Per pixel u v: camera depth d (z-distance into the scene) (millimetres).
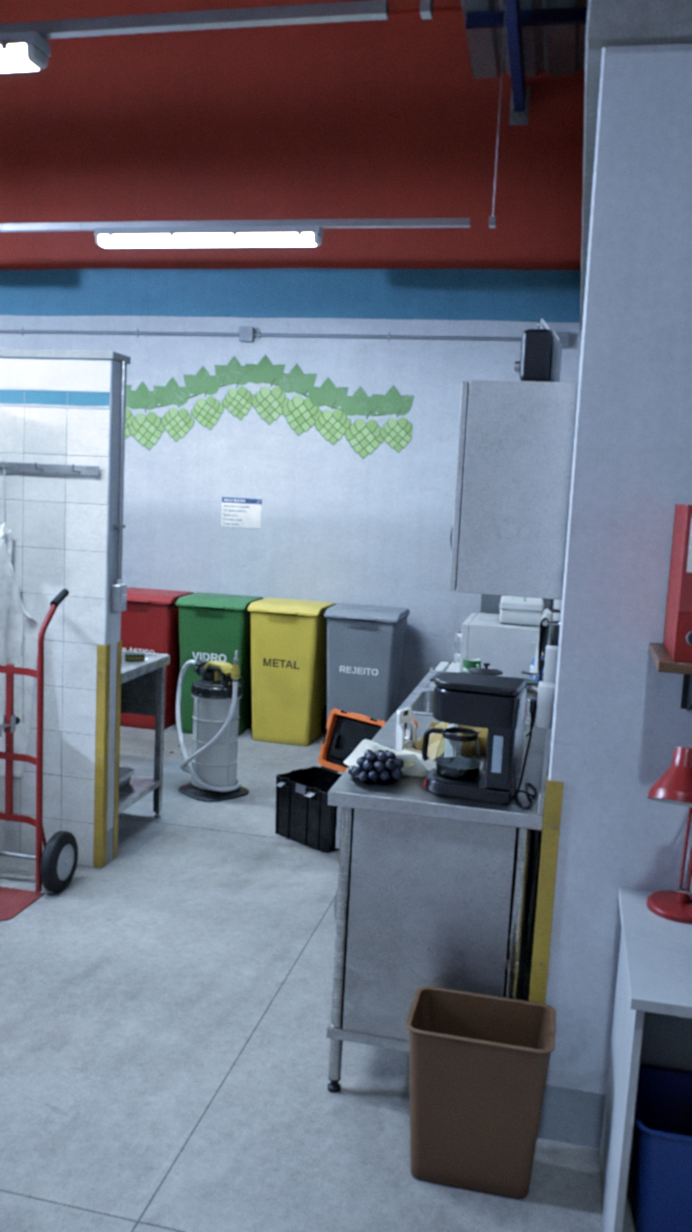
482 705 2705
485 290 6663
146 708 5157
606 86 2395
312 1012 3328
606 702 2556
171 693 6998
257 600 6936
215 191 6997
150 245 5429
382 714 6554
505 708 2686
